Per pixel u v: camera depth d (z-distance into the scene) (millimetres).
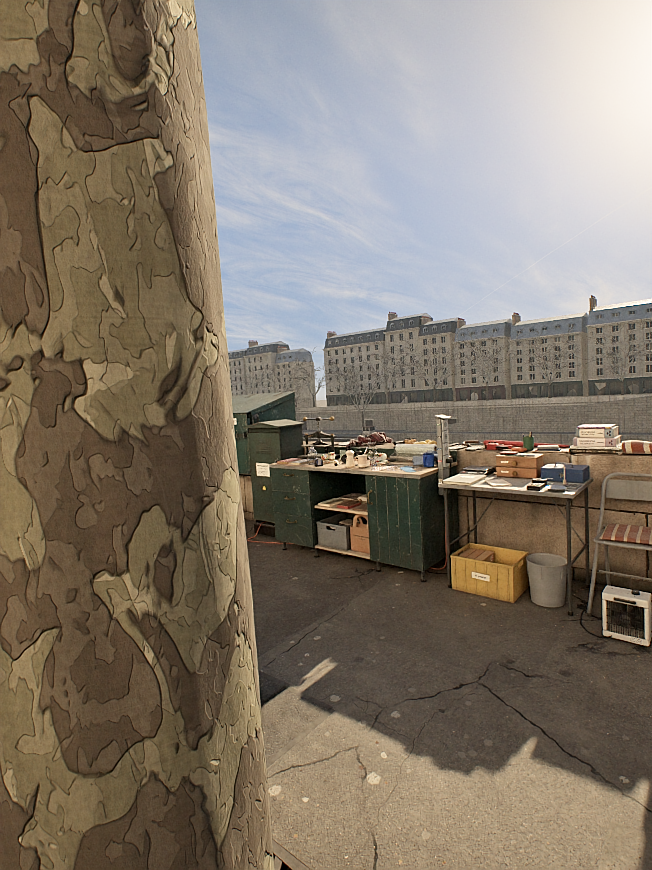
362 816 1588
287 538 4261
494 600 3104
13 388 534
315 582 3583
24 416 538
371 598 3247
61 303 534
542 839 1470
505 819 1545
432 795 1653
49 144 523
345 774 1767
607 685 2182
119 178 551
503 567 3069
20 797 569
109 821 576
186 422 609
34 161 519
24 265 525
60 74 523
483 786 1677
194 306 617
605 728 1916
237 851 668
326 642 2711
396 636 2729
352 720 2055
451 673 2346
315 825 1566
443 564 3785
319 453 4586
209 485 637
